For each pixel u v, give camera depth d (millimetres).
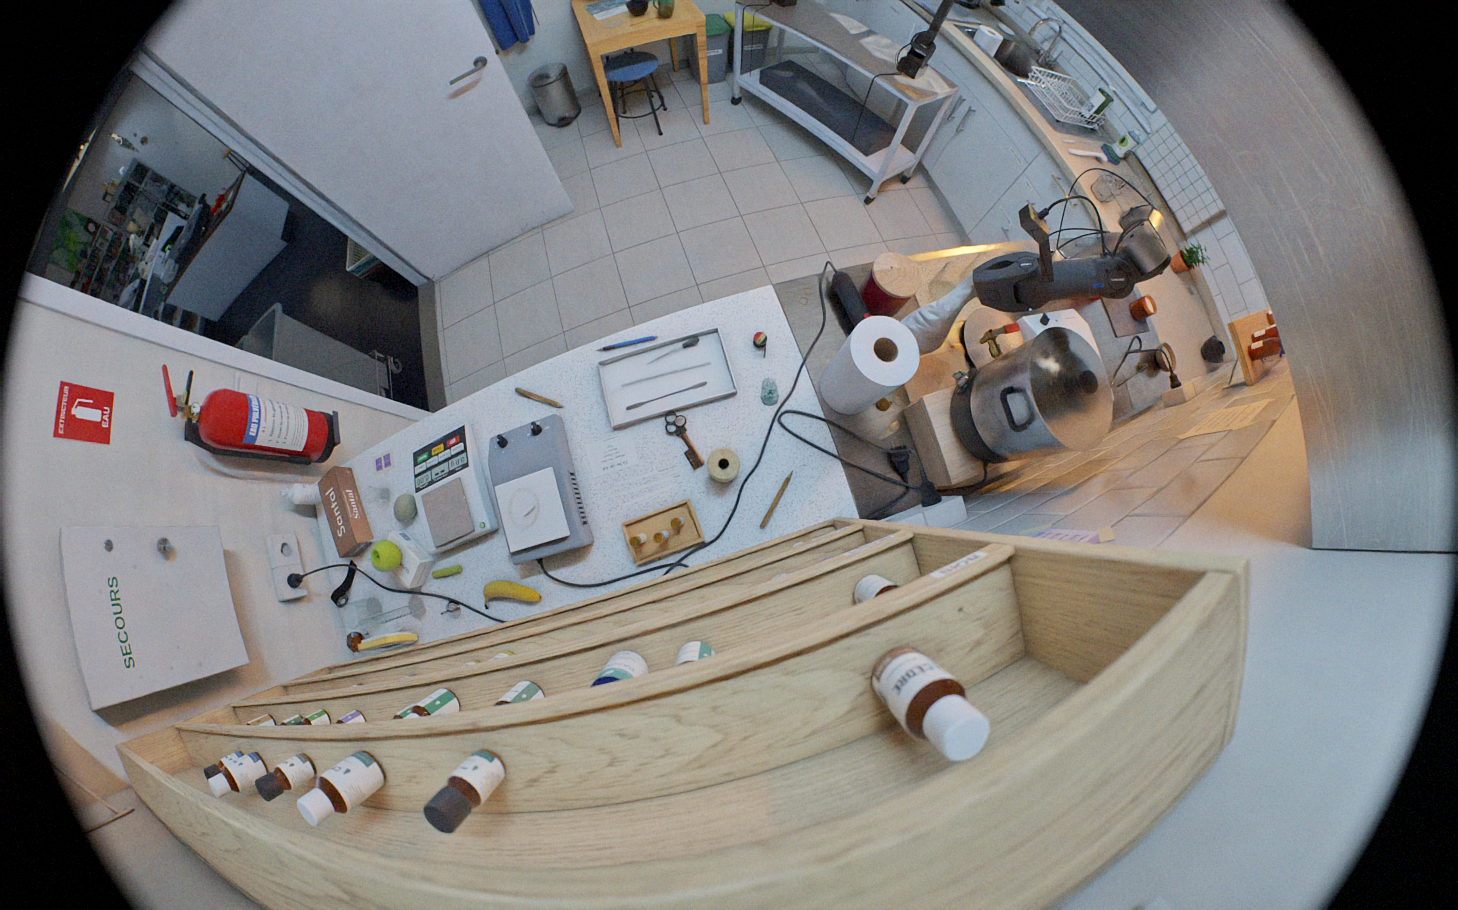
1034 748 67
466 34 651
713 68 1747
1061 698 155
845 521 571
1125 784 61
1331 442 68
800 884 61
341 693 331
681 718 205
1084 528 366
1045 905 59
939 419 747
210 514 462
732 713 206
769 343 863
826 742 205
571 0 1137
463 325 1778
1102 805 61
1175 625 70
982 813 62
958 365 863
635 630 342
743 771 203
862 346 630
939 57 1140
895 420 857
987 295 577
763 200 1826
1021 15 866
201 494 442
